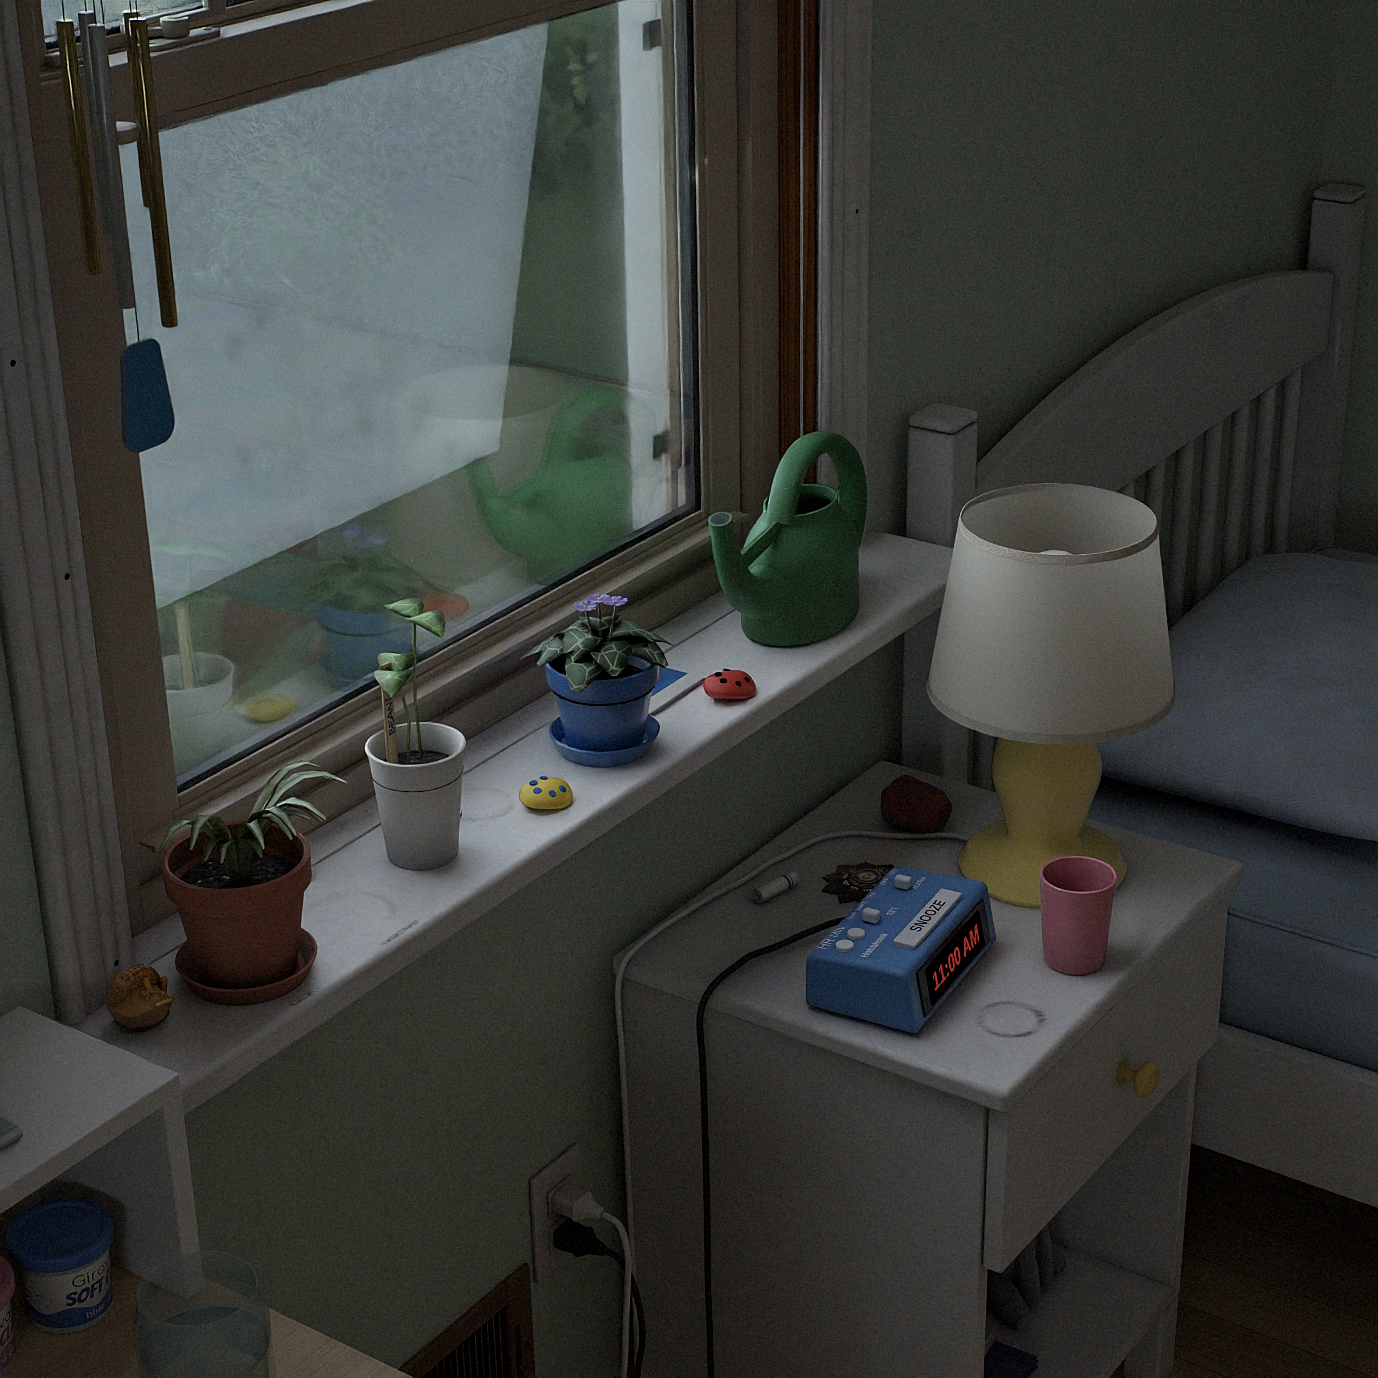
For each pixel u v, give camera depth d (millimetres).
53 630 1676
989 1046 2173
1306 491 3419
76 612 1700
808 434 2314
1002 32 2555
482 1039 2216
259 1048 1763
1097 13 2712
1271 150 3175
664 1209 2413
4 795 1696
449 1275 2258
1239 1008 2613
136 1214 1700
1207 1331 2764
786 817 2563
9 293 1582
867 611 2380
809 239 2357
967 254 2601
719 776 2439
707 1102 2298
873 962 2181
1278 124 3175
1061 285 2790
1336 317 3308
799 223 2356
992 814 2539
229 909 1751
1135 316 2963
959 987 2256
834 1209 2286
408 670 1903
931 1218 2223
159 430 1552
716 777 2435
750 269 2350
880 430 2538
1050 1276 2631
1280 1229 2919
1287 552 3467
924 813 2479
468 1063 2207
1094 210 2813
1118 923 2349
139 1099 1618
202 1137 1941
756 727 2213
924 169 2491
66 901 1739
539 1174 2332
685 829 2410
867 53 2325
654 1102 2368
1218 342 3031
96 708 1730
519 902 2214
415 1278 2216
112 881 1785
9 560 1631
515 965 2231
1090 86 2737
